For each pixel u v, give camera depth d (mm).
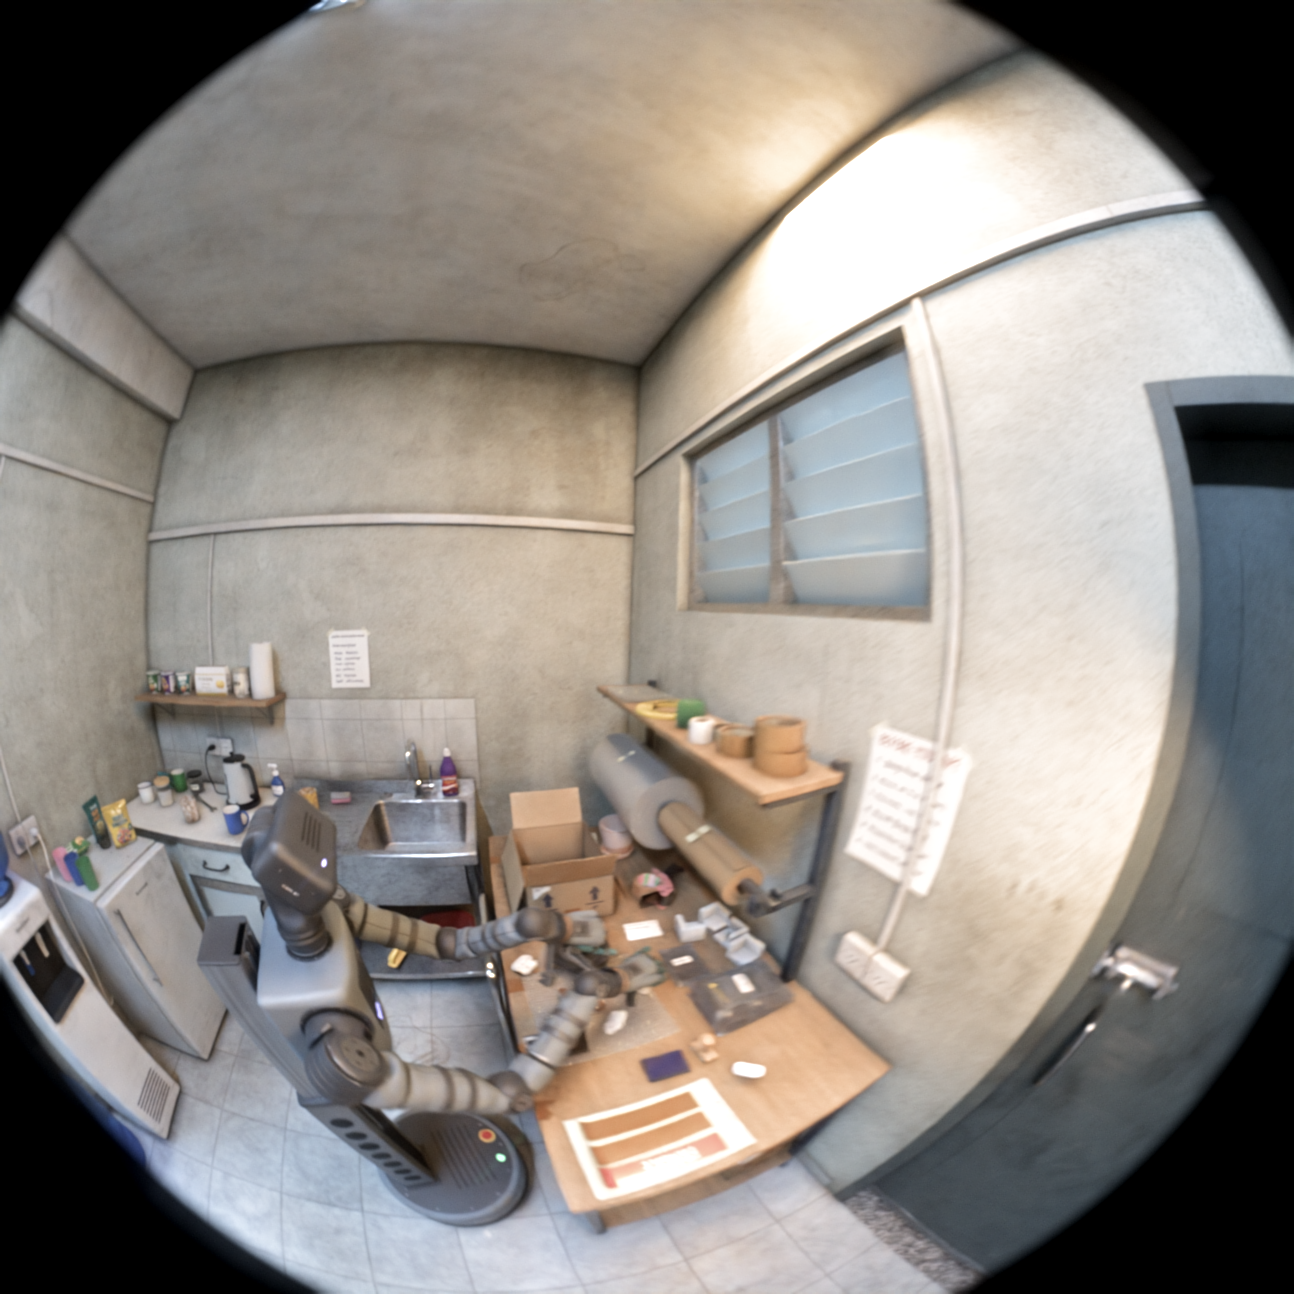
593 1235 299
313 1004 274
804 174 573
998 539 465
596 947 690
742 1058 579
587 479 1839
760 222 818
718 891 803
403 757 1642
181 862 795
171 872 698
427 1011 1170
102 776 622
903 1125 359
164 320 497
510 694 1812
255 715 1343
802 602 1053
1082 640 345
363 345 1337
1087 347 234
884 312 563
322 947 360
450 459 1598
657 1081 530
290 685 1418
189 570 1136
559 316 1409
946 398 503
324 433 1349
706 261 1051
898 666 664
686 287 1214
